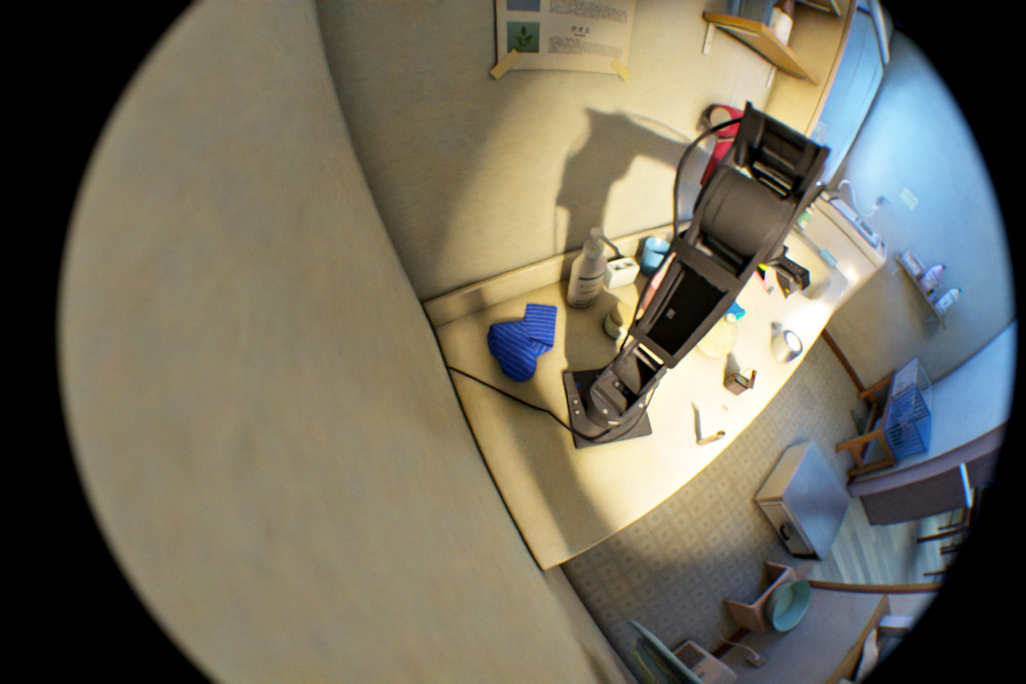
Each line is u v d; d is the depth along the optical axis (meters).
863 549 0.574
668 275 0.234
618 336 0.545
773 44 0.175
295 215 0.082
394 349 0.192
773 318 0.606
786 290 0.345
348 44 0.137
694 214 0.174
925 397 0.580
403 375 0.189
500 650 0.070
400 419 0.141
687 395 0.490
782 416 1.193
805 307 0.639
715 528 0.910
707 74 0.315
